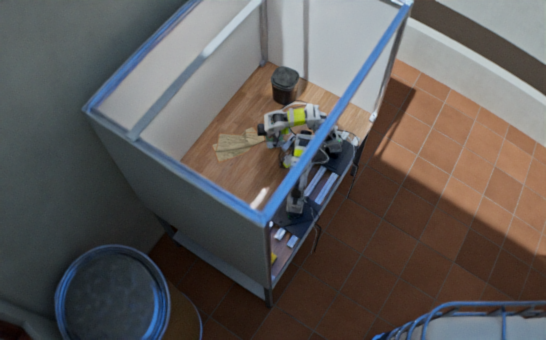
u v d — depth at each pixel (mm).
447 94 3423
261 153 2374
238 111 2502
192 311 2468
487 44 3229
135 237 2587
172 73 1877
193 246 2656
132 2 1554
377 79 2221
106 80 1668
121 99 1648
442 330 1541
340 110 1436
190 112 2203
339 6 1969
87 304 1829
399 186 3055
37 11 1182
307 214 2160
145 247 2782
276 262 2098
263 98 2541
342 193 3041
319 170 2286
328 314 2662
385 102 3389
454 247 2831
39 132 1470
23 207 1571
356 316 2649
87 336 1761
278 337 2604
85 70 1530
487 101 3285
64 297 1844
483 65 3045
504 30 3214
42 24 1230
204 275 2797
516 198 2979
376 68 2160
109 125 1431
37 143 1487
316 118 1967
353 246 2864
